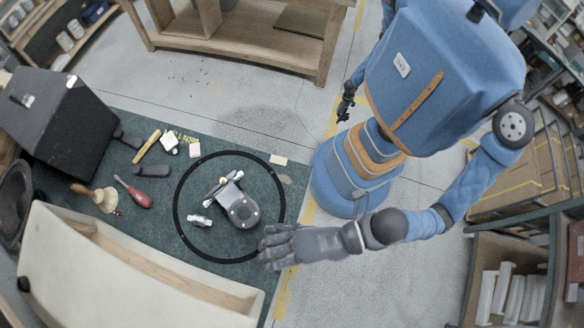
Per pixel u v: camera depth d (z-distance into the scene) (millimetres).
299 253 373
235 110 1727
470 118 459
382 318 1252
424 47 464
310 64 1731
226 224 569
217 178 610
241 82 1826
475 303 1109
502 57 328
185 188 594
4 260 305
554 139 939
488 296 1049
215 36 1813
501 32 362
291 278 1333
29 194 406
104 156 609
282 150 1630
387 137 891
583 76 1276
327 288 1319
